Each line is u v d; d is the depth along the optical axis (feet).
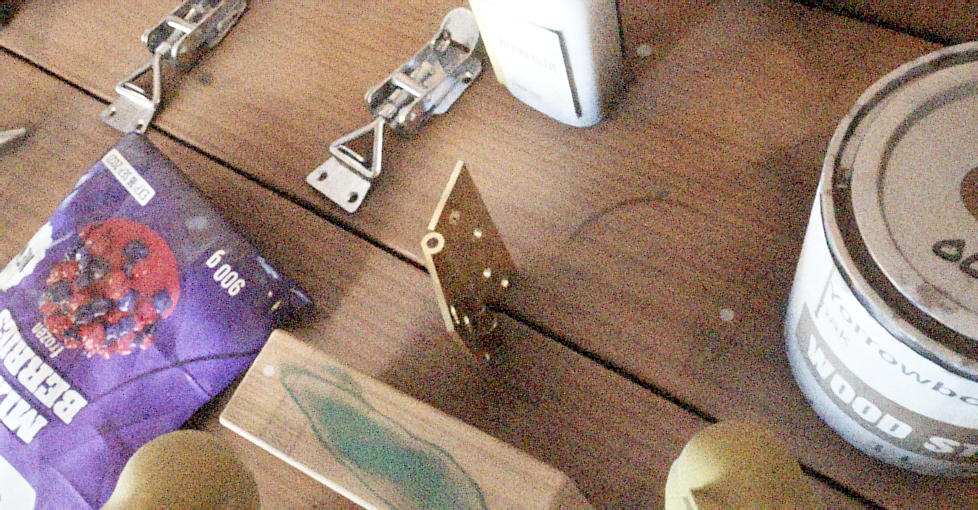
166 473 0.371
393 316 1.270
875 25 1.318
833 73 1.294
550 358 1.184
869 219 0.756
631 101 1.352
